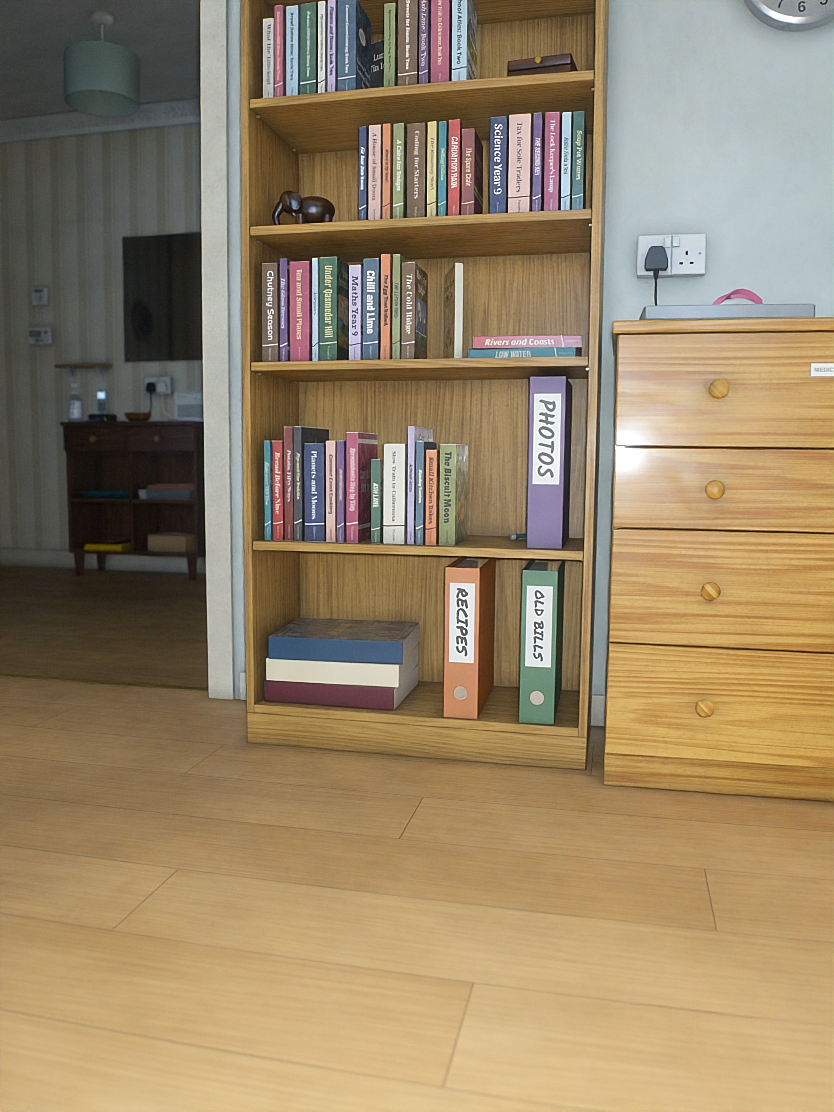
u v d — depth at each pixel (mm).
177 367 4753
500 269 2049
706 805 1638
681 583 1650
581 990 1061
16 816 1560
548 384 1785
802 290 1937
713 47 1923
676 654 1665
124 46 3894
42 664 2703
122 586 4327
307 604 2242
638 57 1960
